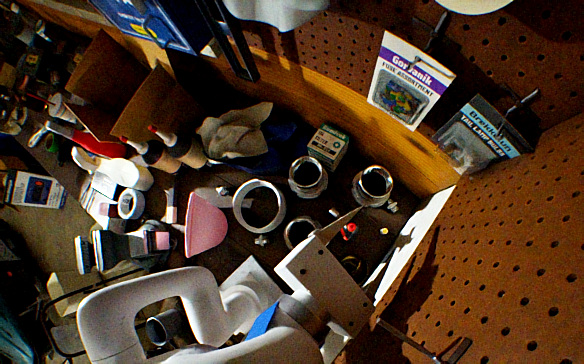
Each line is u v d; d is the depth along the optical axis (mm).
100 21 280
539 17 72
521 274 127
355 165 588
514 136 168
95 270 1632
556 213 112
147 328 622
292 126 511
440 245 286
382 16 147
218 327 397
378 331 315
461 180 330
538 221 130
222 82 510
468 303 172
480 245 196
